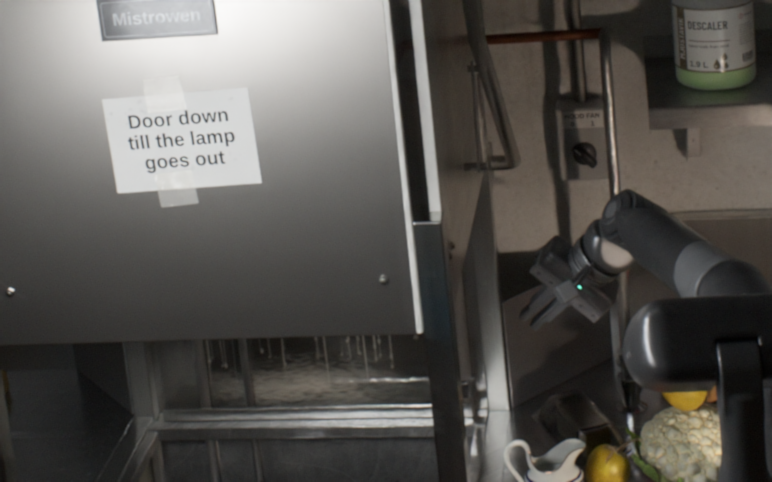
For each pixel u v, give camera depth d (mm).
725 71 2427
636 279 2714
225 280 1988
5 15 1948
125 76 1942
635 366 1332
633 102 2681
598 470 2312
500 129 2437
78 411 2774
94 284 2020
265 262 1972
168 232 1984
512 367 2603
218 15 1902
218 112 1932
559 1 2659
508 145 2506
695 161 2688
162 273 2000
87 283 2021
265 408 2662
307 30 1888
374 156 1913
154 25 1915
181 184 1965
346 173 1925
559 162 2671
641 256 1919
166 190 1971
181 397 2737
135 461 2590
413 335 2635
